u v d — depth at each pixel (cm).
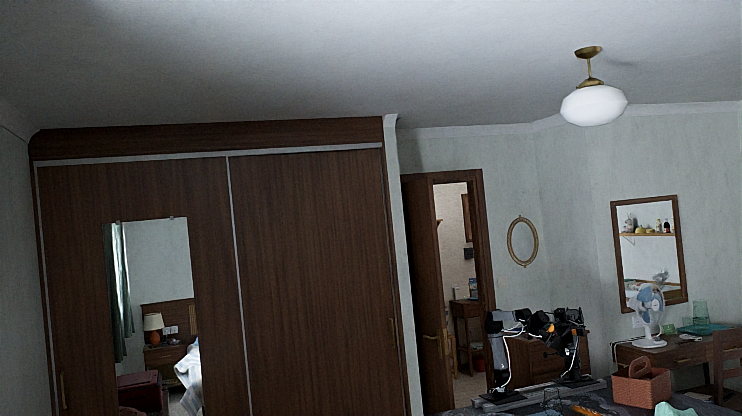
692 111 453.0
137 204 322.2
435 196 655.7
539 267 475.7
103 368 313.1
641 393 290.9
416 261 383.2
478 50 238.3
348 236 364.6
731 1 206.4
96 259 314.4
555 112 429.5
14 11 154.5
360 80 270.1
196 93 264.1
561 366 426.3
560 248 458.7
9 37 172.9
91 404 310.5
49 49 186.7
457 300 647.1
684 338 409.1
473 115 405.8
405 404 371.4
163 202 326.7
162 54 203.1
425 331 379.7
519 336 435.4
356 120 364.8
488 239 460.1
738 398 366.4
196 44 196.0
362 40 209.5
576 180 433.9
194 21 174.6
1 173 251.2
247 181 346.0
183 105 285.8
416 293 387.5
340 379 358.9
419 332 388.4
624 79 329.8
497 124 461.4
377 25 194.7
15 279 257.8
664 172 442.6
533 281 473.2
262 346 344.6
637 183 433.9
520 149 474.9
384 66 249.0
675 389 436.7
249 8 168.6
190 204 331.3
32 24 164.6
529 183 476.2
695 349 393.2
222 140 337.8
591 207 421.2
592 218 421.2
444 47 229.0
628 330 425.2
